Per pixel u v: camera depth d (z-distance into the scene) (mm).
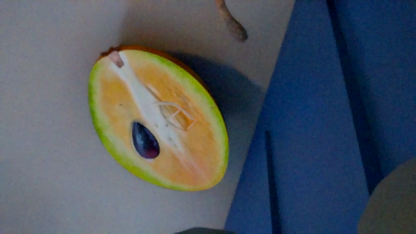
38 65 365
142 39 363
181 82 348
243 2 357
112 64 343
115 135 359
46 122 385
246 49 372
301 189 296
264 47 373
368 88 241
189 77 348
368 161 222
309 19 323
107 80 346
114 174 409
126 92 349
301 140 307
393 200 90
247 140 405
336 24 280
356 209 235
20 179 405
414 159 94
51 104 379
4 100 375
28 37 356
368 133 233
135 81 346
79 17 353
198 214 433
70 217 424
